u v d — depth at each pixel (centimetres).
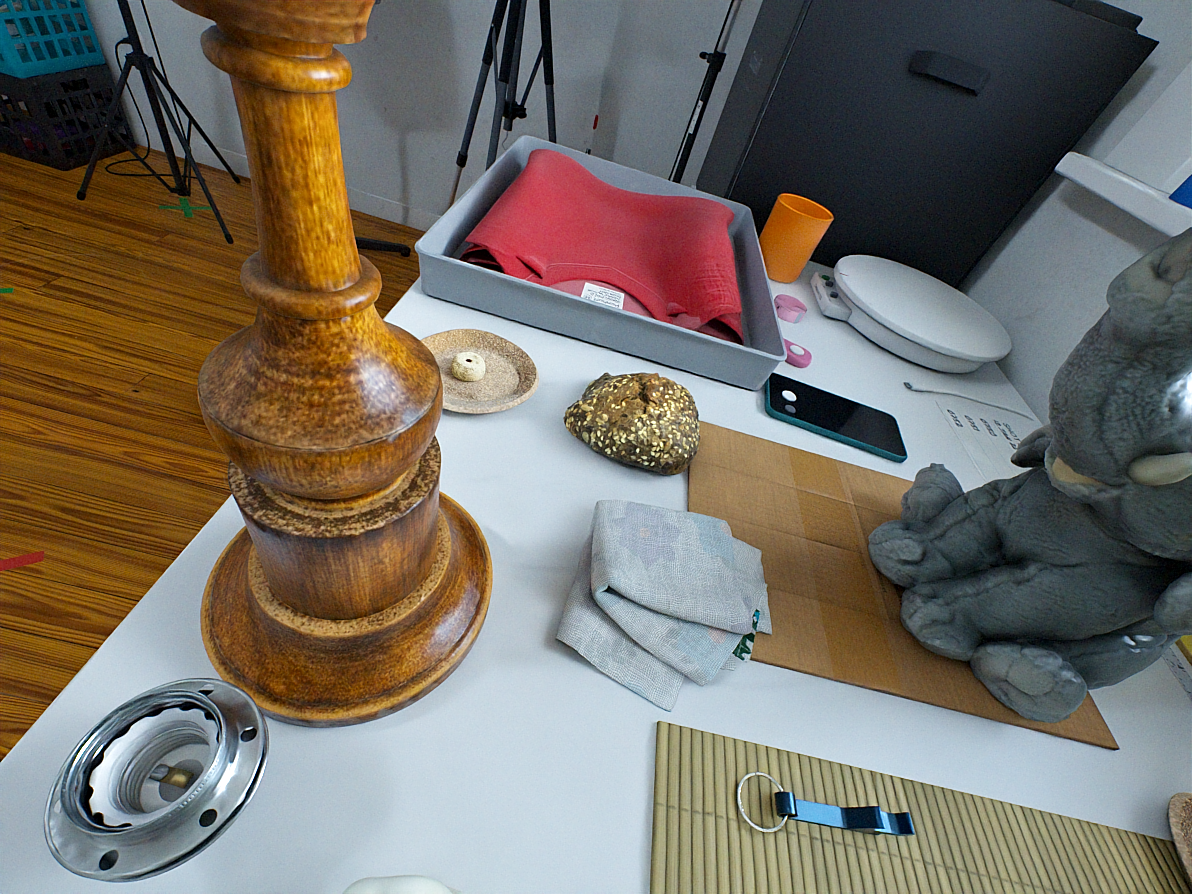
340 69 11.2
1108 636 30.1
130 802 17.7
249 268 14.1
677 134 177.5
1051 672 29.1
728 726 28.2
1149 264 20.2
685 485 40.3
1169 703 37.2
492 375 42.7
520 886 21.4
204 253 166.4
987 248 78.7
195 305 148.7
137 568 96.2
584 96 173.4
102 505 102.7
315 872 20.2
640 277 58.9
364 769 22.8
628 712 27.4
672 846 23.4
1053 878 26.6
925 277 77.3
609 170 77.2
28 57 168.5
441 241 51.3
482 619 27.2
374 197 205.5
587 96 173.3
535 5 158.7
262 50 10.3
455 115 182.5
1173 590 24.8
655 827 23.8
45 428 111.0
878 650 33.6
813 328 65.9
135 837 16.0
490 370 43.1
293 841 20.7
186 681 19.5
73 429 112.4
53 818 16.2
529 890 21.4
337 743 23.3
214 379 15.6
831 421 50.4
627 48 163.0
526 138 75.6
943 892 24.9
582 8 157.7
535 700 26.6
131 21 144.5
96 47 177.2
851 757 28.7
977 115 67.7
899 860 25.3
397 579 22.3
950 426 57.2
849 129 70.6
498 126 130.9
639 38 160.9
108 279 147.2
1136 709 36.1
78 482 104.7
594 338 49.7
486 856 21.8
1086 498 26.4
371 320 15.9
